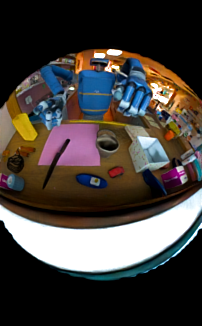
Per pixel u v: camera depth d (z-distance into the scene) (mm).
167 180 378
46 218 172
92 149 443
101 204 320
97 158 421
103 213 326
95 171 387
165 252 82
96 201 323
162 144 590
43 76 204
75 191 329
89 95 719
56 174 348
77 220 203
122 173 383
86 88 630
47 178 314
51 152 397
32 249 57
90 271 62
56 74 323
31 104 530
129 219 189
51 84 265
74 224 163
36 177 320
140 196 358
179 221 132
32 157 363
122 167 391
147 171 368
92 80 552
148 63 1347
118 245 106
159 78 3540
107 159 428
